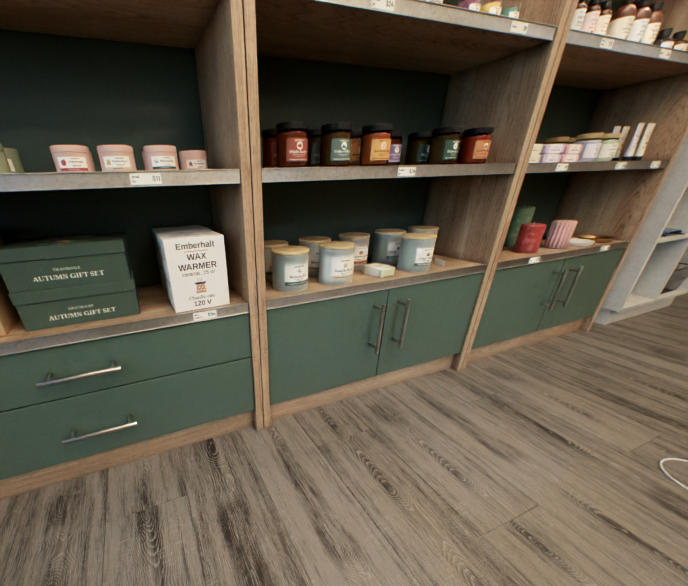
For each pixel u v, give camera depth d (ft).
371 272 3.212
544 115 4.121
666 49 3.106
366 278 3.146
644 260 4.619
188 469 2.827
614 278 4.599
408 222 4.044
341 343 3.178
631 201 4.250
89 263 2.187
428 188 3.937
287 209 3.386
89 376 2.228
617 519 2.282
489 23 2.348
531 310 4.193
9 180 1.735
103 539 2.284
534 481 2.590
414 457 2.858
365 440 3.068
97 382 2.413
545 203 4.840
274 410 3.331
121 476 2.784
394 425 3.242
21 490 2.643
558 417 3.262
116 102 2.506
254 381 2.946
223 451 3.005
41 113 2.375
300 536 2.253
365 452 2.931
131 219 2.888
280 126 2.271
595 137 3.475
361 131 2.703
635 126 4.083
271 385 3.072
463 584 1.951
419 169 2.654
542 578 1.965
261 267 2.486
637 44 2.946
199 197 3.019
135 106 2.559
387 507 2.429
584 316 4.796
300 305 2.801
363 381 3.661
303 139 2.295
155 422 2.760
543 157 3.272
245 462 2.876
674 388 3.626
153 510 2.477
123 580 2.038
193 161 2.357
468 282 3.495
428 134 2.958
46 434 2.439
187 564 2.112
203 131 2.797
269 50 2.588
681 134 3.766
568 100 4.162
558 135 4.355
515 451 2.879
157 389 2.629
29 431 2.379
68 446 2.550
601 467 2.689
